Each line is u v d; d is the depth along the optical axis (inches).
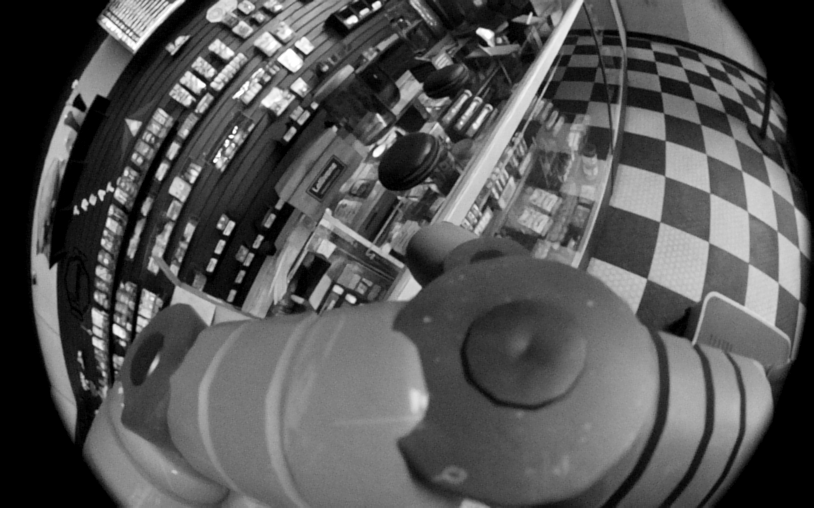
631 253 31.31
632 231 32.39
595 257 35.52
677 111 29.36
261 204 58.98
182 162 39.86
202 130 40.79
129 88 18.68
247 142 50.52
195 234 47.98
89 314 21.04
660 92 33.59
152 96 25.95
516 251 3.15
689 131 26.56
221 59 34.75
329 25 49.28
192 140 39.82
